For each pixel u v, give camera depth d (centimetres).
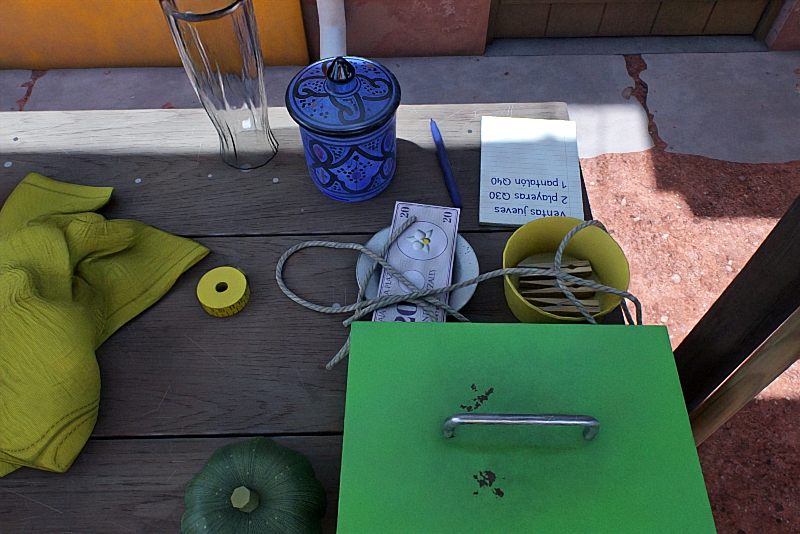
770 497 124.2
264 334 60.1
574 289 60.9
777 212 164.4
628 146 177.3
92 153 73.5
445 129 75.2
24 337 52.6
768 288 44.6
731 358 52.3
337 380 57.4
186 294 62.7
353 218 67.8
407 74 195.1
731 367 53.8
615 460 44.1
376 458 44.4
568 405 46.4
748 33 203.0
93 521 50.7
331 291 62.7
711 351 52.8
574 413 46.1
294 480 45.3
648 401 46.5
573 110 185.6
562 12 195.6
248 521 43.7
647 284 152.0
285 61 196.6
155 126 75.9
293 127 75.6
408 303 59.2
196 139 74.6
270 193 69.9
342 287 63.0
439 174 71.2
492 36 199.9
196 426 55.1
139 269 62.1
